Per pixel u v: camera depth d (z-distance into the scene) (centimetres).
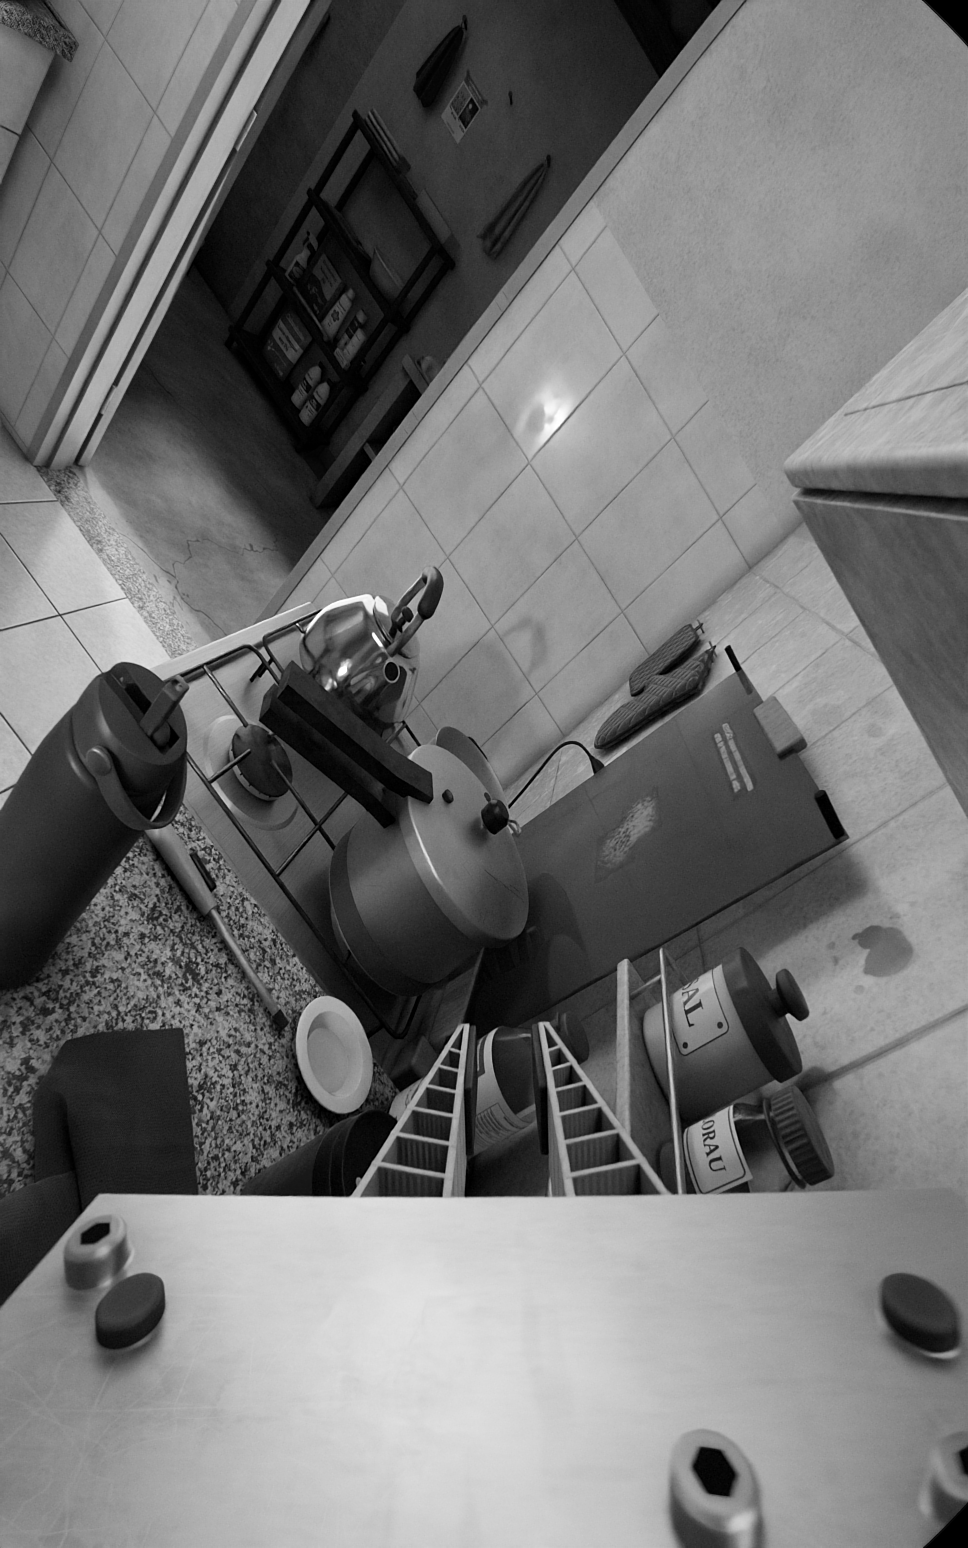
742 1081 41.3
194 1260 6.2
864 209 124.1
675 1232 6.3
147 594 205.5
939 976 41.1
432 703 181.8
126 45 148.6
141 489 229.5
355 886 71.1
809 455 36.3
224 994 57.5
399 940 69.3
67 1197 39.3
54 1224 37.9
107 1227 6.3
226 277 373.9
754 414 140.0
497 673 174.1
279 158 346.9
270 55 150.7
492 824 71.5
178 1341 5.4
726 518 147.9
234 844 71.2
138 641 192.3
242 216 361.1
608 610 161.4
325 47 324.9
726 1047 41.2
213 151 158.5
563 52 301.0
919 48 113.5
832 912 52.5
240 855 71.1
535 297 143.9
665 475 148.4
